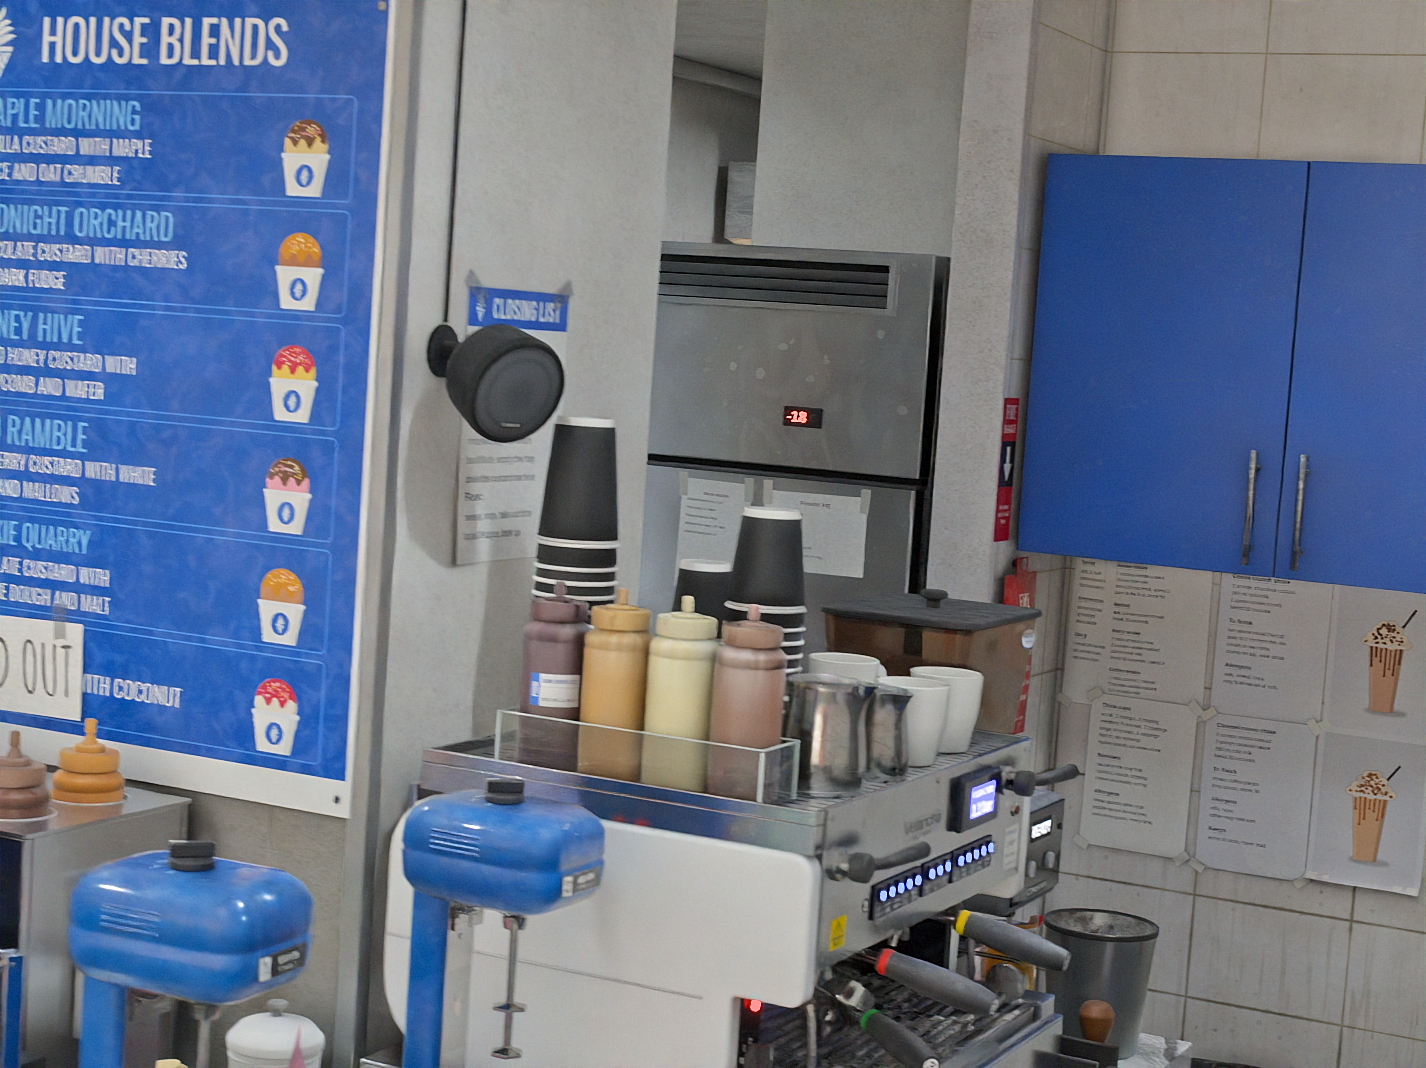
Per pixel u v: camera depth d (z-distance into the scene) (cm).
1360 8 447.4
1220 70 459.5
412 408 251.1
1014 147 433.4
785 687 247.6
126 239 260.7
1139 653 471.1
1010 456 442.3
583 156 277.0
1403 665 448.5
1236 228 425.2
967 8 526.0
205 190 255.7
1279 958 461.6
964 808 261.0
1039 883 300.0
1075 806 478.5
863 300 448.8
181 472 258.7
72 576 266.0
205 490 257.4
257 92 252.2
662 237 725.7
